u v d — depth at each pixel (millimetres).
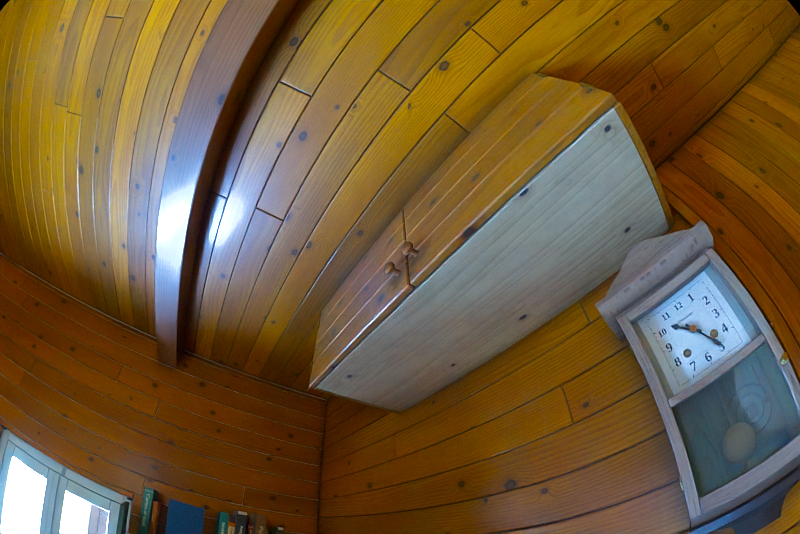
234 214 750
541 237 479
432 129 604
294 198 737
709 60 235
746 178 314
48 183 447
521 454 590
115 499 701
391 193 743
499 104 533
